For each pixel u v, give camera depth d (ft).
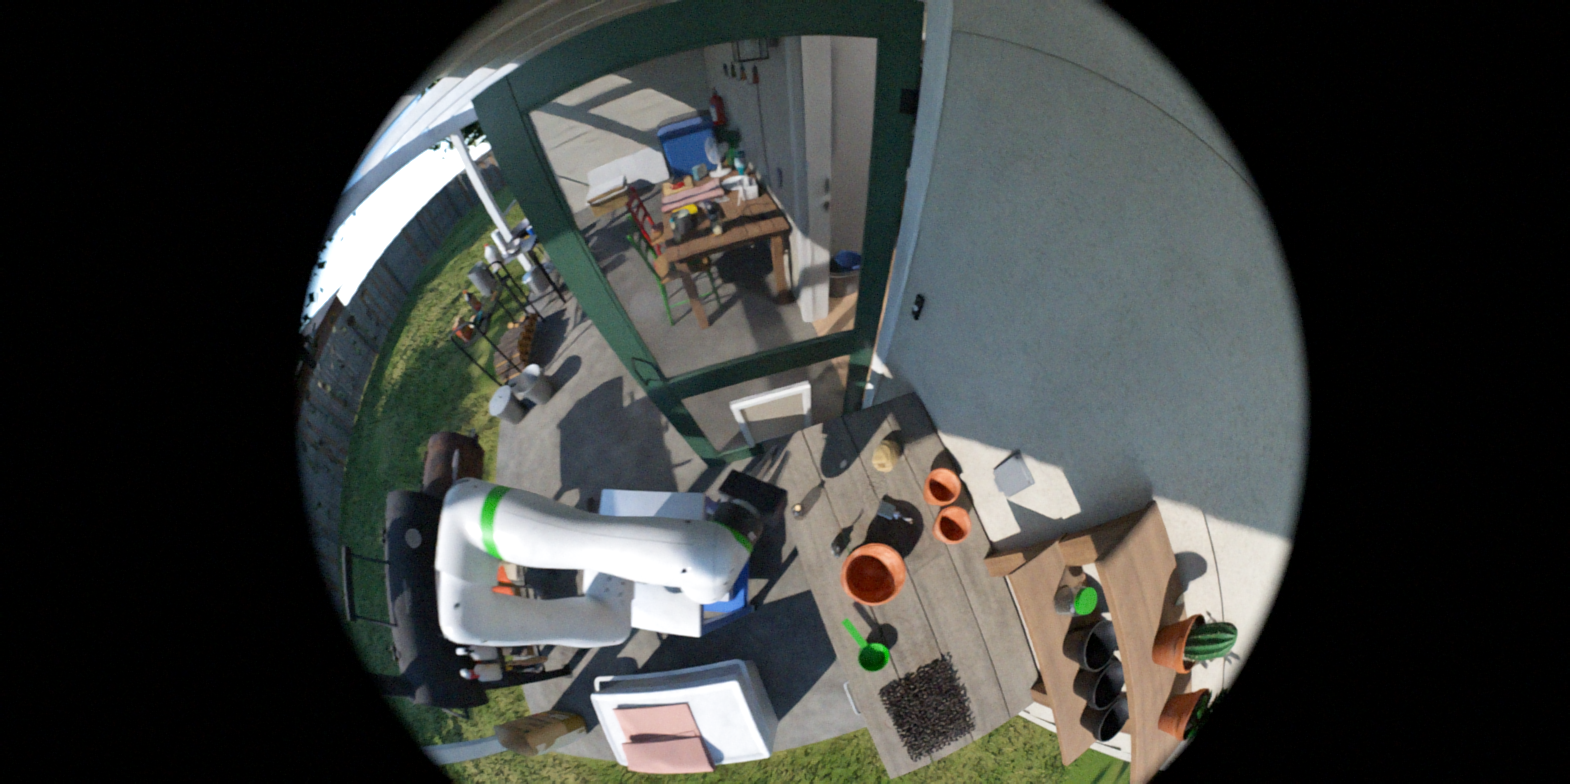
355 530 4.724
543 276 8.604
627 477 6.507
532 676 3.395
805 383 4.951
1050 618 1.533
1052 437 1.895
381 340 11.566
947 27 0.967
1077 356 1.511
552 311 9.298
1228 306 0.469
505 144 1.083
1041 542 2.099
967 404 2.858
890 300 3.553
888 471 3.250
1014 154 1.313
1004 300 1.970
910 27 1.125
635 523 1.388
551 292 8.883
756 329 8.186
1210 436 0.692
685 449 6.770
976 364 2.580
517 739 2.453
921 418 3.637
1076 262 1.277
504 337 7.455
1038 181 1.265
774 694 4.504
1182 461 0.888
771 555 5.742
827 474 3.393
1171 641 0.568
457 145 3.997
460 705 1.471
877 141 2.016
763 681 4.630
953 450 3.340
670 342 8.152
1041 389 1.907
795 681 4.623
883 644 2.576
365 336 9.277
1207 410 0.701
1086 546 1.490
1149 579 0.861
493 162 19.645
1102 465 1.463
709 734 3.169
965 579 2.800
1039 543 2.110
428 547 2.498
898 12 1.014
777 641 4.995
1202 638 0.394
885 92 1.632
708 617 5.207
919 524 3.101
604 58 0.942
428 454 3.537
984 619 2.582
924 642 2.548
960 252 2.216
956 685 2.287
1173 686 0.485
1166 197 0.580
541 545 1.173
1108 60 0.366
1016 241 1.664
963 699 2.198
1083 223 1.125
